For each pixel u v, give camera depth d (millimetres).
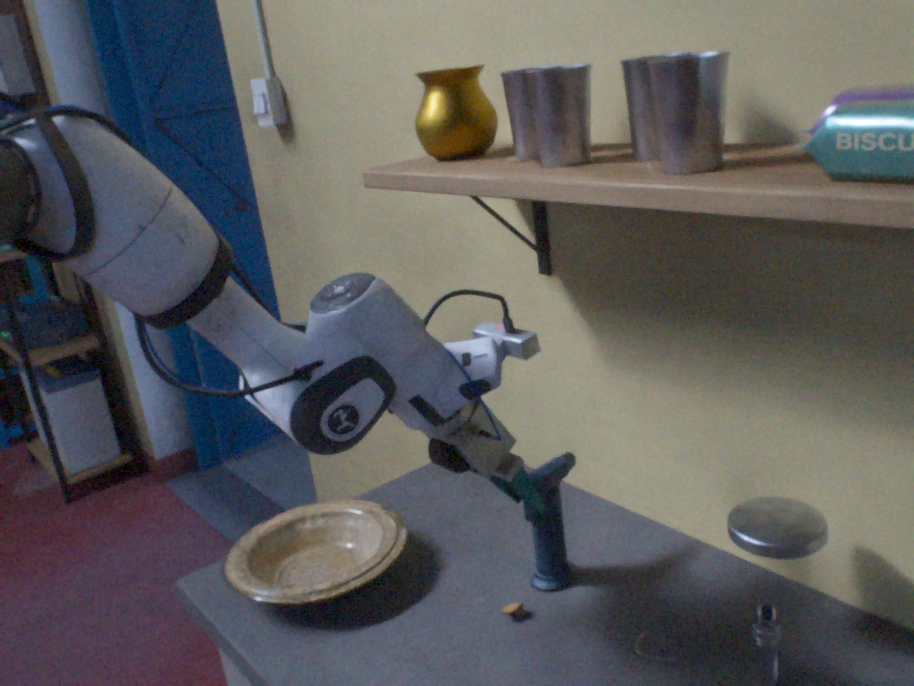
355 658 1018
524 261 1279
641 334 1136
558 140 919
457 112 1065
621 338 1167
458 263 1411
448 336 1498
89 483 3492
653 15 976
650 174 817
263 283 3519
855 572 984
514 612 1043
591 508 1267
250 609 1138
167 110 3113
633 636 992
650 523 1209
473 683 953
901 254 835
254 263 3476
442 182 1007
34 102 3145
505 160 1046
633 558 1136
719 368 1050
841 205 633
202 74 3211
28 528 3192
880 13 786
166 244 712
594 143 1089
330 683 983
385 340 852
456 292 967
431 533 1258
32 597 2744
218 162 3304
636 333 1142
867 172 646
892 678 883
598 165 912
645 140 887
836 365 925
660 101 781
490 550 1197
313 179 1713
